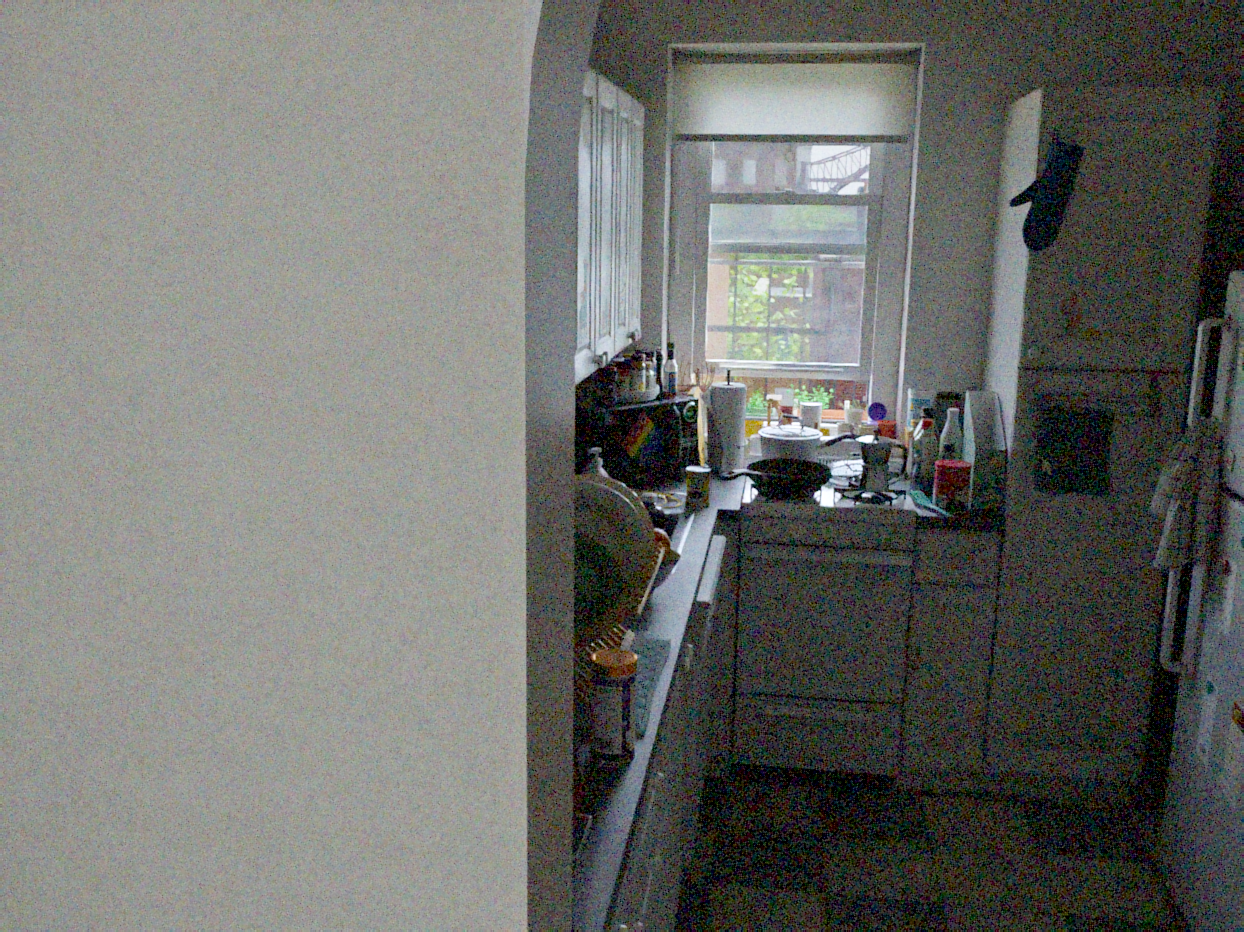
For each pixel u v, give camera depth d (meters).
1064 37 3.709
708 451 3.930
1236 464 2.656
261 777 0.576
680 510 3.438
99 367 0.543
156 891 0.599
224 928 0.598
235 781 0.579
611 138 3.215
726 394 3.855
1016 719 3.567
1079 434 3.273
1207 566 2.808
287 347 0.528
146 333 0.536
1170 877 2.968
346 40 0.496
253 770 0.576
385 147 0.503
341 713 0.563
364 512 0.539
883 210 4.058
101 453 0.552
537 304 0.534
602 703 1.837
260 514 0.547
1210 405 3.712
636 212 3.780
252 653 0.563
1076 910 3.089
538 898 0.599
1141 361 3.297
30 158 0.526
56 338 0.543
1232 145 3.624
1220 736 2.678
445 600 0.543
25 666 0.582
